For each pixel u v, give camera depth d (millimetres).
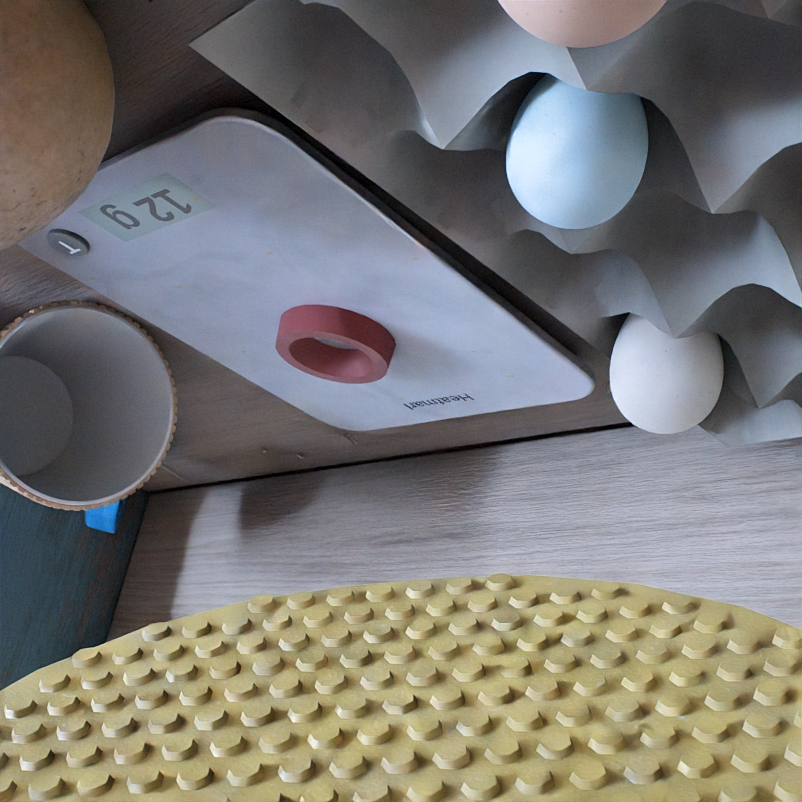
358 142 340
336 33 332
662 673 98
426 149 364
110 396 615
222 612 118
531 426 587
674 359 400
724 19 297
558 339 492
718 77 302
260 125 360
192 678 105
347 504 687
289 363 500
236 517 764
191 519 803
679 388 399
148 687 103
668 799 81
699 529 505
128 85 383
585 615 108
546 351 465
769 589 468
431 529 627
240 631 113
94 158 326
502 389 508
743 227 365
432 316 457
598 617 108
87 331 580
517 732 92
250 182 391
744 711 91
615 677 98
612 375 417
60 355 621
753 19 295
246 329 505
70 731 97
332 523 690
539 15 228
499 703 96
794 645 99
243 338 514
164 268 465
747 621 105
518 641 105
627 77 281
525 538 576
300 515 715
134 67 373
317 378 540
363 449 671
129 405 601
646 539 523
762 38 299
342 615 114
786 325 408
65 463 627
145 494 854
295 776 89
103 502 547
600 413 554
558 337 490
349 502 687
